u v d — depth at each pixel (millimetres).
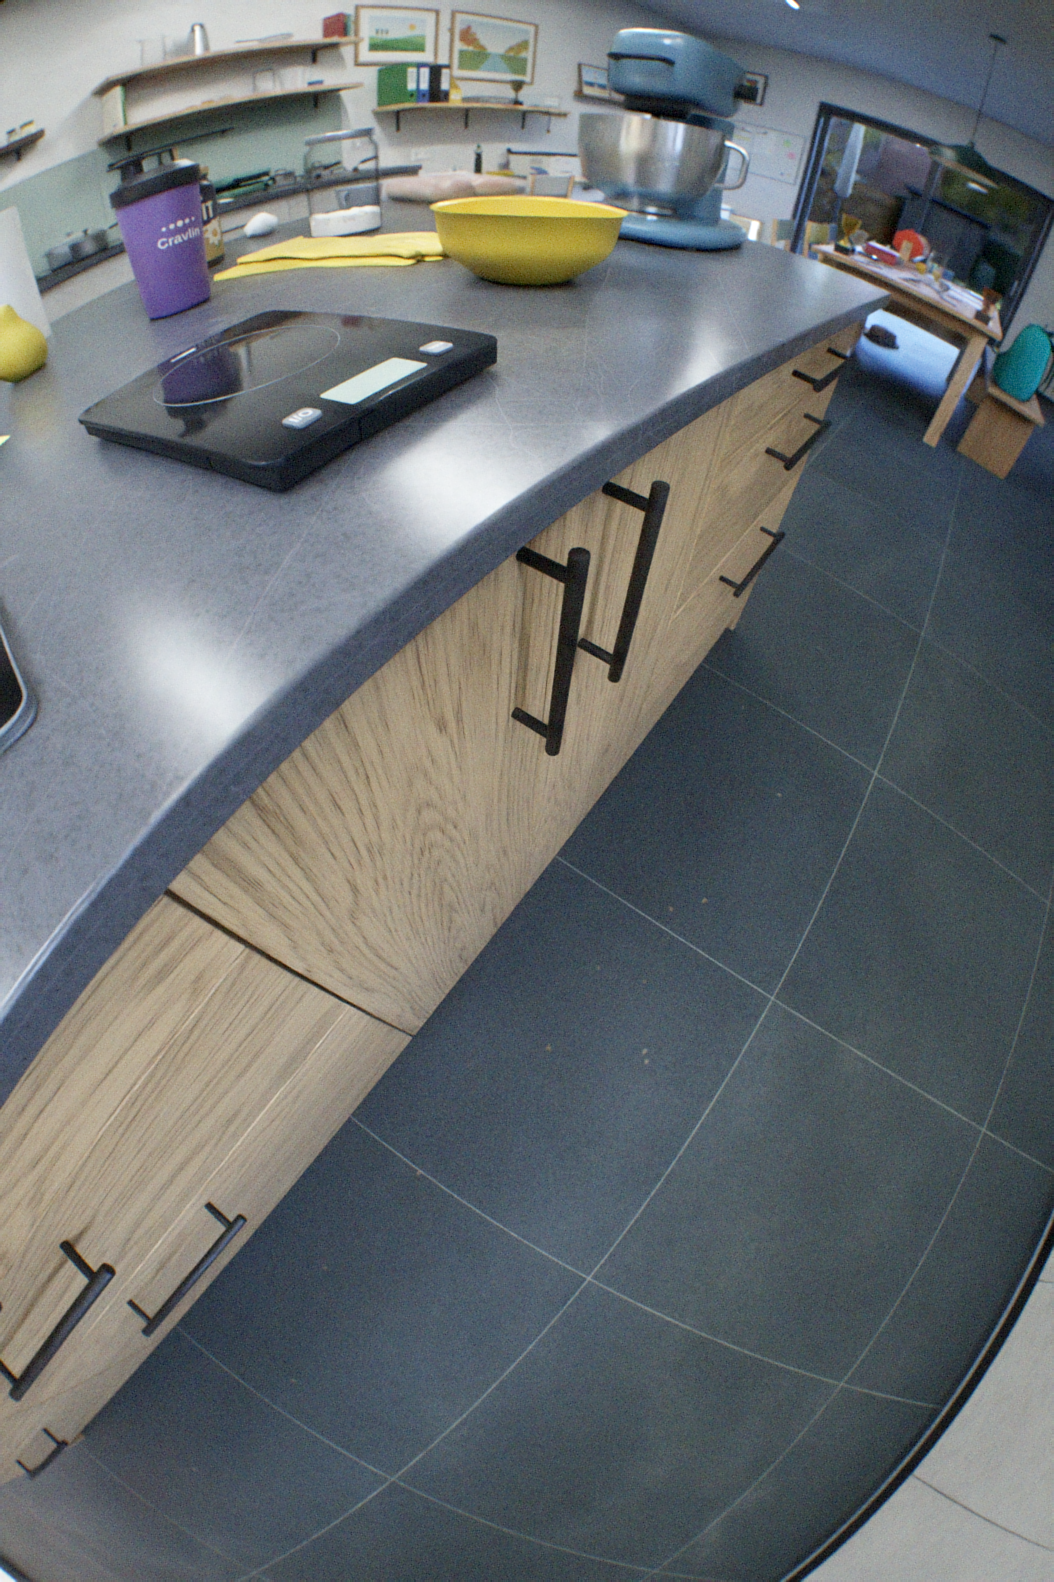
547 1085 947
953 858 1193
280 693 175
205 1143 382
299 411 218
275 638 184
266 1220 787
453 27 1235
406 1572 386
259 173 1323
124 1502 328
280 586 195
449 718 374
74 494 229
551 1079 952
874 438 2147
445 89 1568
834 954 1079
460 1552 441
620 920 1091
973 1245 782
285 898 315
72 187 897
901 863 1179
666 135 385
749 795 1230
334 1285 745
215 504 219
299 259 453
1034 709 1447
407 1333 715
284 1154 608
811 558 1629
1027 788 1306
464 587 231
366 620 191
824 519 1744
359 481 226
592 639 529
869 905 1130
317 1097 597
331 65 1161
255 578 197
